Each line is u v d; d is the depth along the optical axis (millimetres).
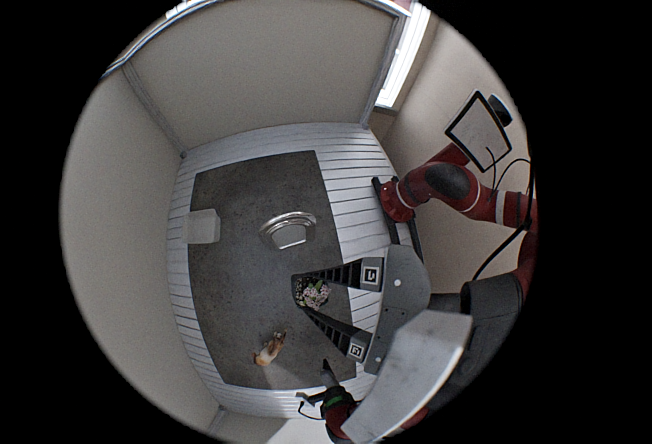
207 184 590
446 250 516
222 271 464
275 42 249
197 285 435
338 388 144
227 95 455
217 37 143
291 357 350
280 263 485
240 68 338
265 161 631
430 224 664
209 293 429
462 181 169
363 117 691
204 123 560
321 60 359
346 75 435
